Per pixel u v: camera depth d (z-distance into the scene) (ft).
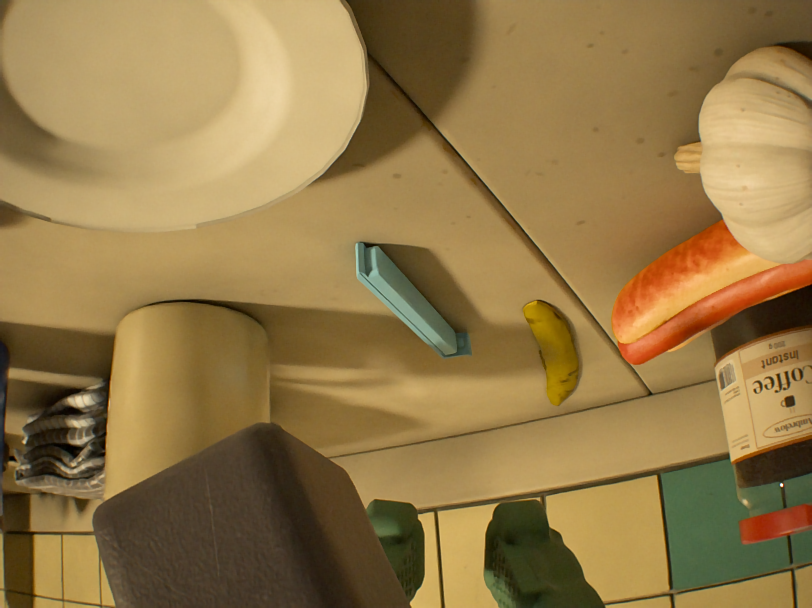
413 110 0.622
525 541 0.608
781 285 0.771
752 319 1.081
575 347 1.285
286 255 0.863
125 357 0.937
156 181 0.617
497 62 0.558
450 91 0.592
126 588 0.182
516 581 0.551
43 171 0.571
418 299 0.973
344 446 1.984
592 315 1.164
